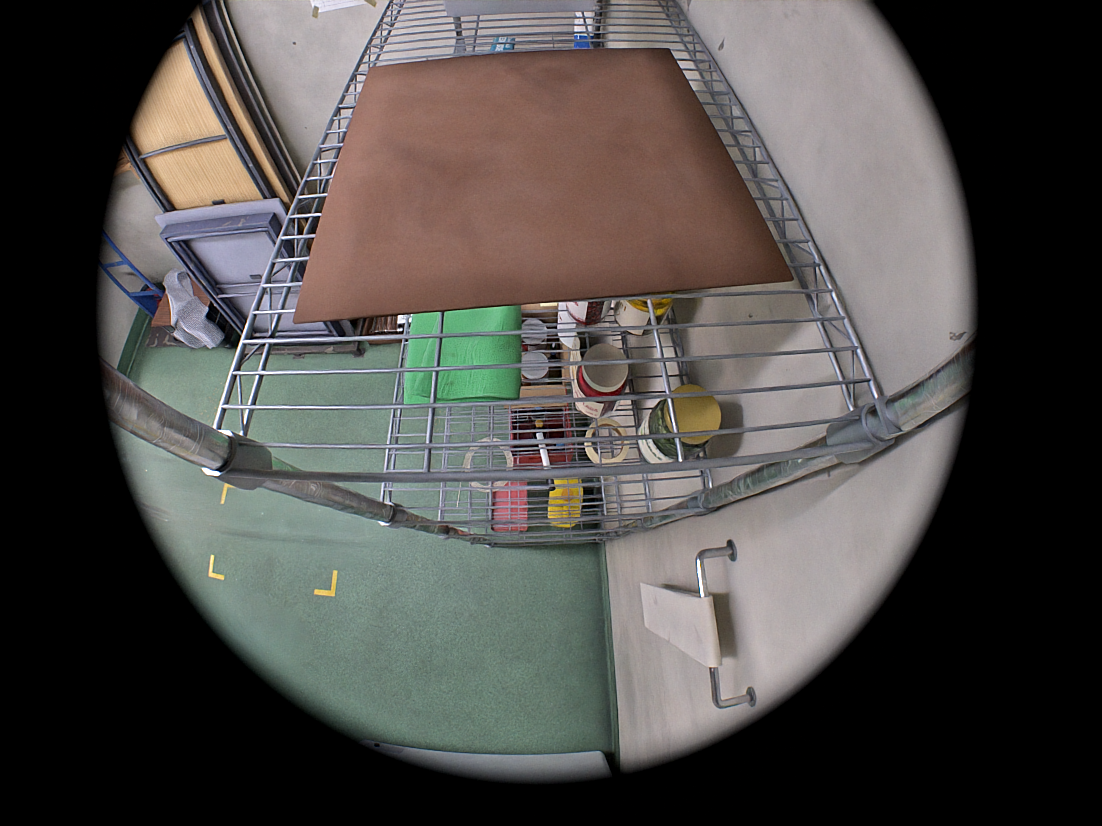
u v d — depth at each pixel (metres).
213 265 1.701
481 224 0.329
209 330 1.865
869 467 0.268
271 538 1.636
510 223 0.329
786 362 0.383
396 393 0.616
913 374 0.230
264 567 1.569
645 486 0.899
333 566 1.588
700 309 0.597
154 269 2.168
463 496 1.746
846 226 0.293
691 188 0.349
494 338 0.618
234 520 1.667
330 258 0.312
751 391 0.256
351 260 0.311
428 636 1.460
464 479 0.232
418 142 0.387
